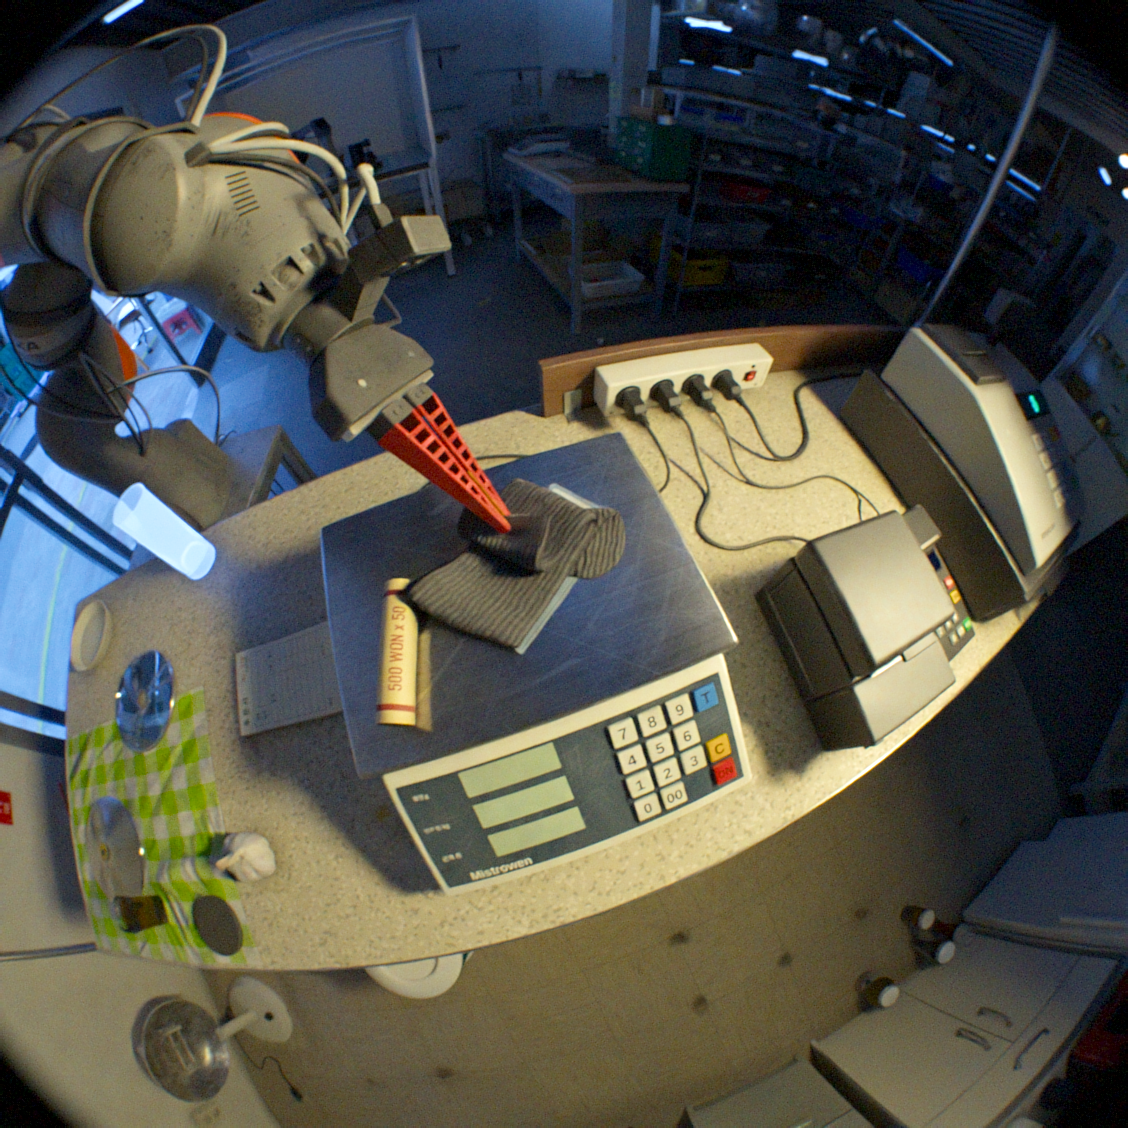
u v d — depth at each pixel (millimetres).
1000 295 316
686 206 1774
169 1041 376
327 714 383
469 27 1397
